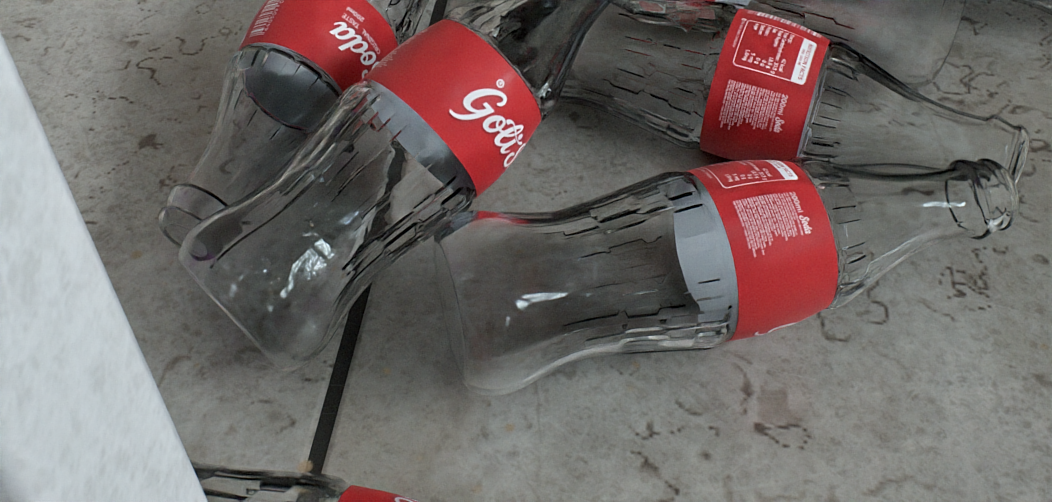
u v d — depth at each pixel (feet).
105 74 1.572
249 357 1.251
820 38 1.364
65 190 0.445
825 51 1.343
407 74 1.220
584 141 1.463
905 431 1.171
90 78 1.567
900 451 1.156
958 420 1.178
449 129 1.198
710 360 1.235
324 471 1.157
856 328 1.259
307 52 1.367
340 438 1.181
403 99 1.205
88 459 0.468
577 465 1.154
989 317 1.264
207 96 1.537
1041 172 1.409
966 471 1.140
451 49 1.231
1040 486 1.127
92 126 1.503
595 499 1.129
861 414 1.186
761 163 1.215
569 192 1.405
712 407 1.196
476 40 1.239
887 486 1.131
